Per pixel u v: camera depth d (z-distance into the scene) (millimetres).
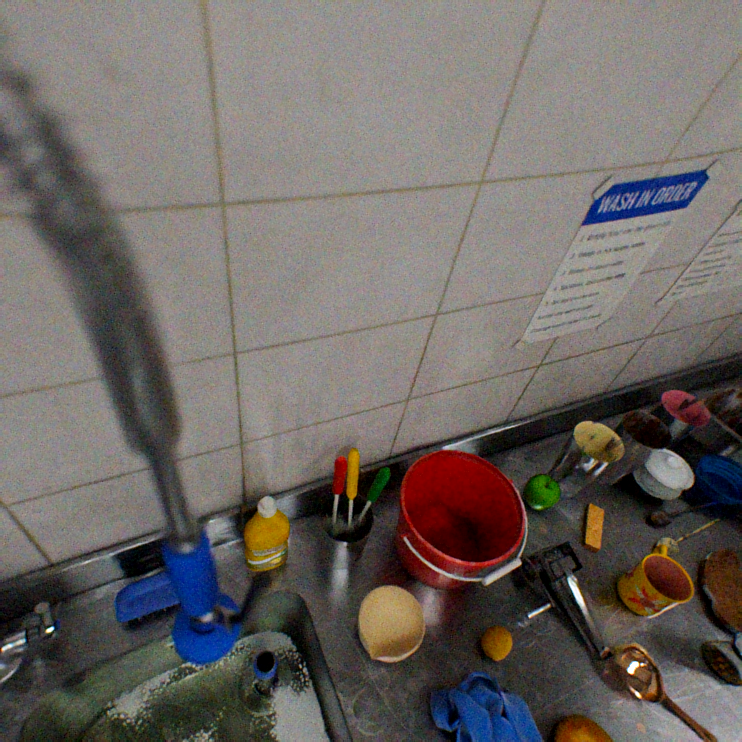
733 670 934
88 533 789
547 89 538
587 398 1238
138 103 396
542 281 791
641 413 1134
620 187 701
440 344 803
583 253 778
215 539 944
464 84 494
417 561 918
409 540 900
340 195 525
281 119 446
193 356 605
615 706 898
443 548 1029
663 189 744
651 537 1128
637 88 590
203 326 578
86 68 372
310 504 1004
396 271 640
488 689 839
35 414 576
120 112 396
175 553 352
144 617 872
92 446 650
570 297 856
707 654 964
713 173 763
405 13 428
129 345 208
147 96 395
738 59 630
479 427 1106
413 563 939
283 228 526
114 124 400
